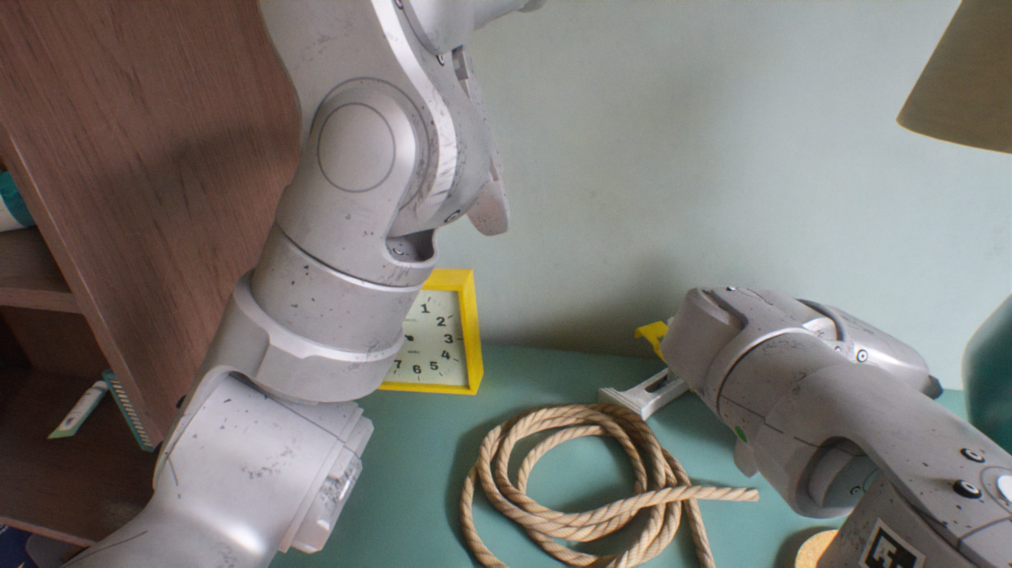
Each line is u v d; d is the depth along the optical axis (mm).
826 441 178
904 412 170
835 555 164
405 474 431
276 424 188
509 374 554
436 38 159
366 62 149
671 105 472
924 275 480
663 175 503
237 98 464
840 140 448
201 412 180
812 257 500
